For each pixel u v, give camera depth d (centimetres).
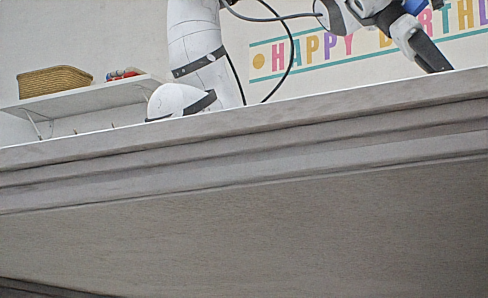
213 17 207.7
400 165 79.8
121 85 389.7
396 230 124.0
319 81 366.8
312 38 372.9
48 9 452.7
